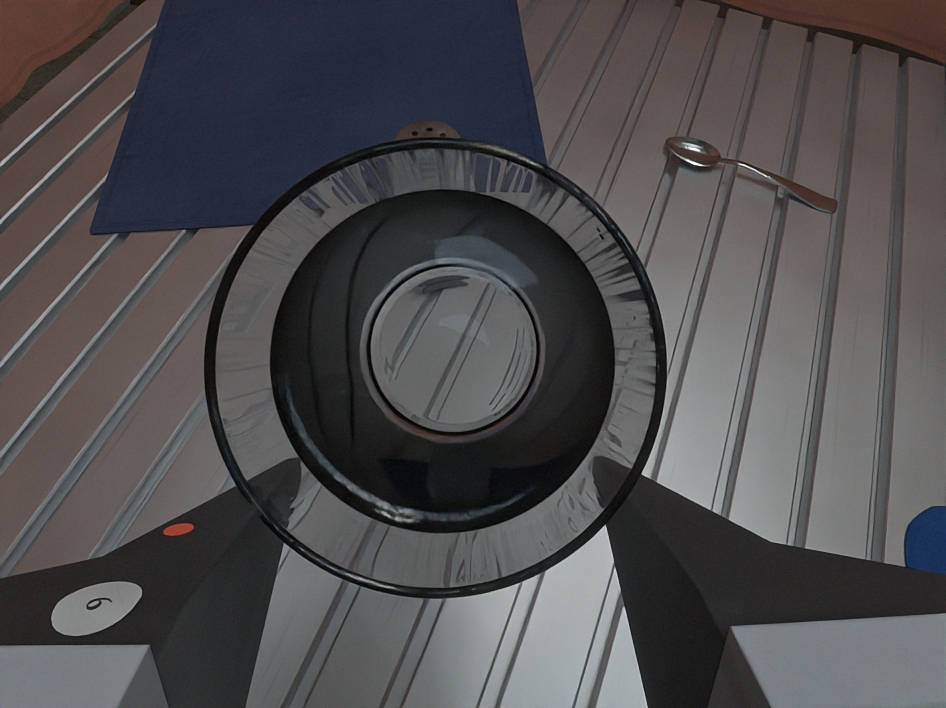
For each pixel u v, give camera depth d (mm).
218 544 87
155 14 552
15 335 379
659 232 438
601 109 502
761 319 413
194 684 74
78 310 390
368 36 540
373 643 300
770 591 77
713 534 93
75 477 344
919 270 429
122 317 397
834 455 357
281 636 300
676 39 555
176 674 69
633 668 298
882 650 65
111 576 77
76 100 495
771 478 348
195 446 347
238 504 102
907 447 360
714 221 460
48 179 450
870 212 455
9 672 59
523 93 507
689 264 424
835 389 379
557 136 484
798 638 67
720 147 484
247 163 458
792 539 343
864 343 396
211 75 508
